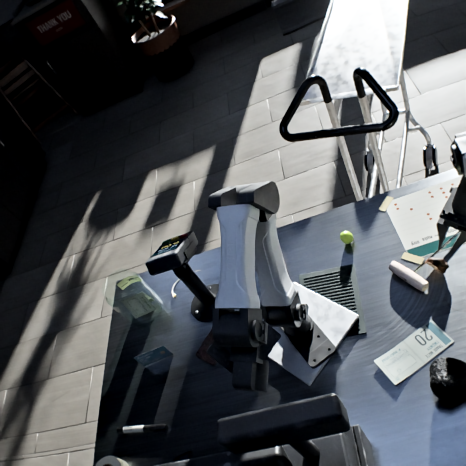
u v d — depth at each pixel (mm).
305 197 2642
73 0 3674
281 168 2885
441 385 810
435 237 1089
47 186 3976
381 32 1736
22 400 2552
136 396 1154
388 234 1150
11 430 2446
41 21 3781
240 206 791
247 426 605
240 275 771
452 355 909
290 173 2822
